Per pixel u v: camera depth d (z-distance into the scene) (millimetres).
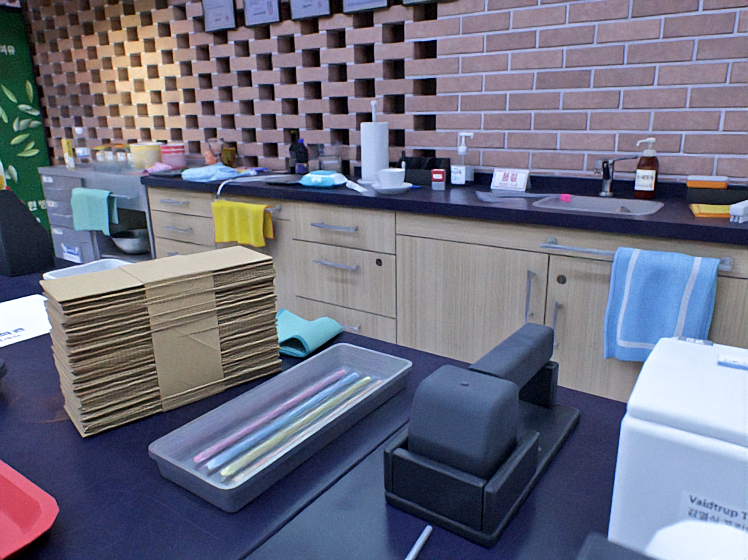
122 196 2776
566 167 2018
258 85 2771
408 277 1991
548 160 2048
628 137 1878
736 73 1669
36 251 1117
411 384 637
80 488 473
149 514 441
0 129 3772
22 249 1095
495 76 2084
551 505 441
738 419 316
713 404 329
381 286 2071
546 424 530
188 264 606
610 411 573
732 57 1666
